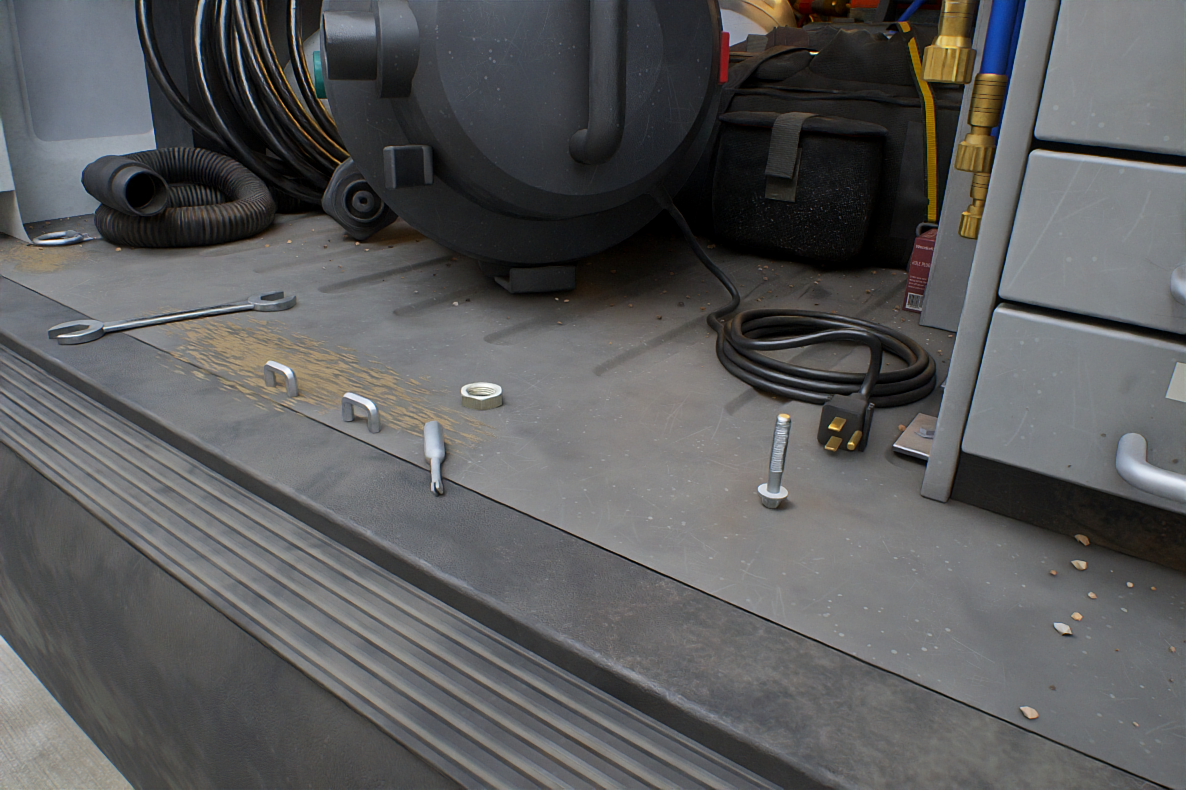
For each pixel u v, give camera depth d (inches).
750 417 20.29
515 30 21.17
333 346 23.41
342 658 12.08
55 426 18.88
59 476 16.71
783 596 13.20
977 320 14.72
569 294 29.31
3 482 18.14
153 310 25.99
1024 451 14.22
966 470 15.98
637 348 24.33
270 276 30.25
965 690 11.24
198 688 13.45
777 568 13.93
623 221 28.26
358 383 20.91
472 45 21.09
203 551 14.47
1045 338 13.47
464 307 27.39
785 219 33.55
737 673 11.51
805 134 32.15
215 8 37.90
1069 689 11.27
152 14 38.93
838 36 35.49
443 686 11.64
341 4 23.38
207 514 15.63
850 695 11.14
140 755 17.23
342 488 15.95
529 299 28.54
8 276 29.29
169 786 16.63
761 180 33.63
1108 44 11.68
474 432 18.49
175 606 13.93
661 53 22.67
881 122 32.34
